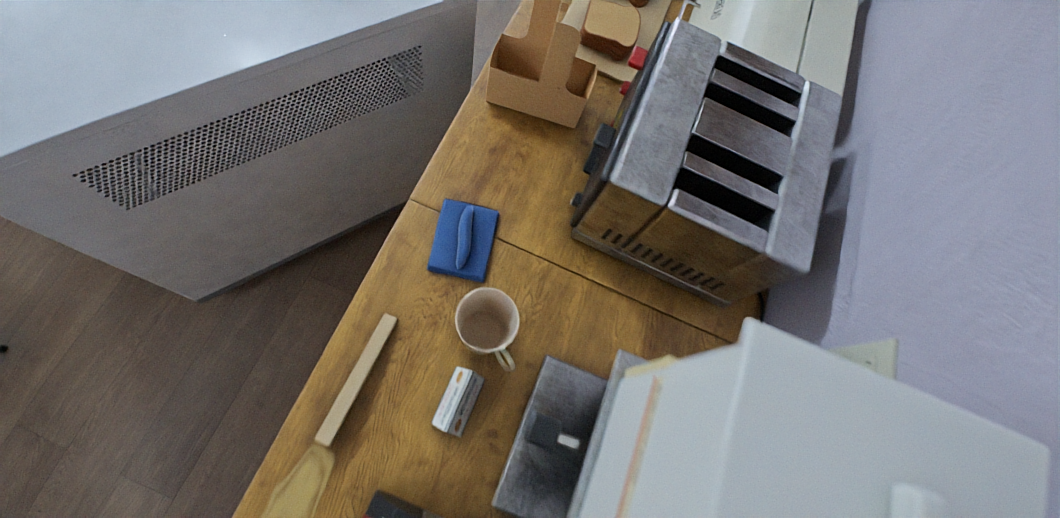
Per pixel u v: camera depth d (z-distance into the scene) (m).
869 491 0.266
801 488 0.261
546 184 0.841
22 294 1.460
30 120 0.717
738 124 0.665
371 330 0.713
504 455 0.685
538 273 0.784
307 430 0.656
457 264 0.738
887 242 0.619
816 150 0.672
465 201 0.806
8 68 0.739
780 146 0.664
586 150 0.877
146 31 0.798
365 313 0.720
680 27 0.709
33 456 1.328
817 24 0.820
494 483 0.671
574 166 0.862
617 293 0.795
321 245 1.556
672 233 0.655
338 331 0.705
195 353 1.485
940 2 0.718
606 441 0.468
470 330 0.734
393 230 0.770
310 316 1.577
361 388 0.684
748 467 0.260
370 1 0.892
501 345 0.643
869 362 0.558
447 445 0.678
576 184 0.851
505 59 0.877
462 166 0.827
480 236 0.775
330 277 1.629
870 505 0.264
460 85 1.202
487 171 0.831
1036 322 0.406
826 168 0.665
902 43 0.770
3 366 1.388
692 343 0.787
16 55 0.748
